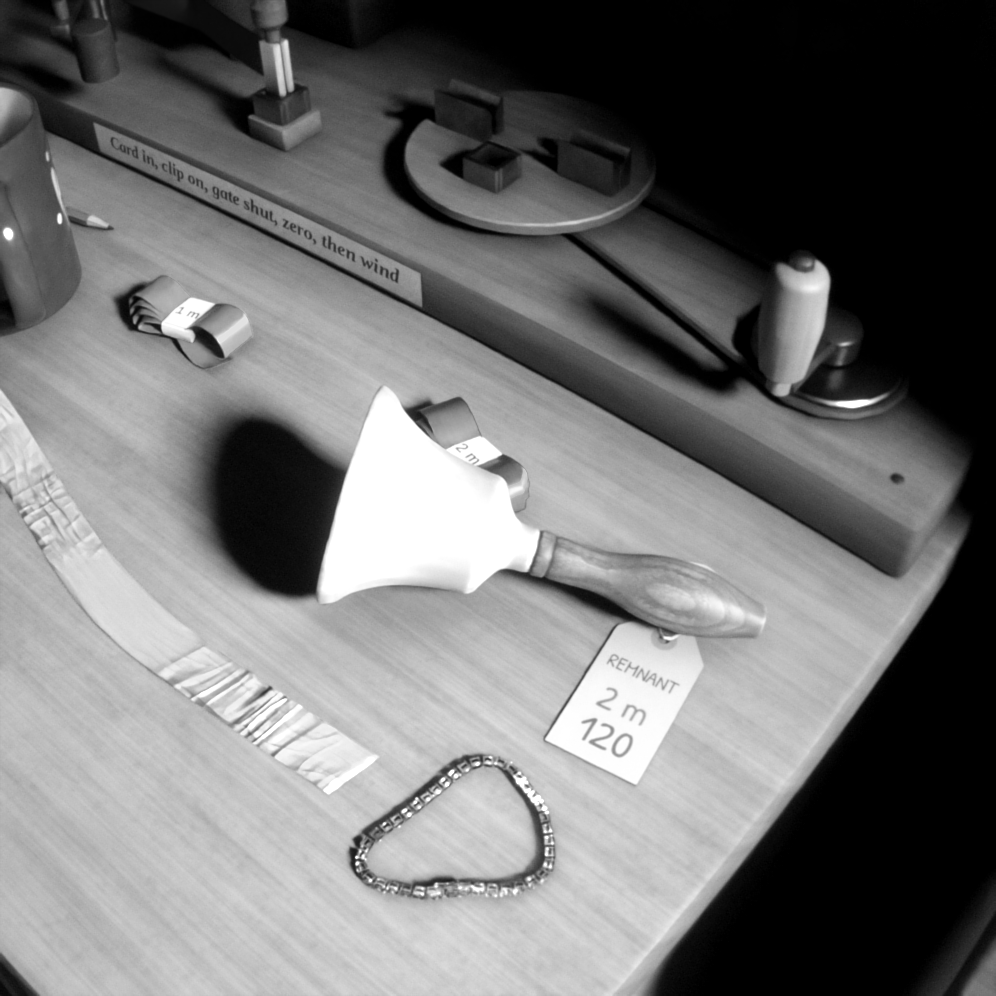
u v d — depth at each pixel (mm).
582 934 387
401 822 423
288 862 421
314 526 513
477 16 711
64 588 513
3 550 531
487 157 577
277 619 486
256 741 453
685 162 588
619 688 441
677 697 435
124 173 703
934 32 555
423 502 436
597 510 496
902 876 1018
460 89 600
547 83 651
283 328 594
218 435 555
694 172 582
